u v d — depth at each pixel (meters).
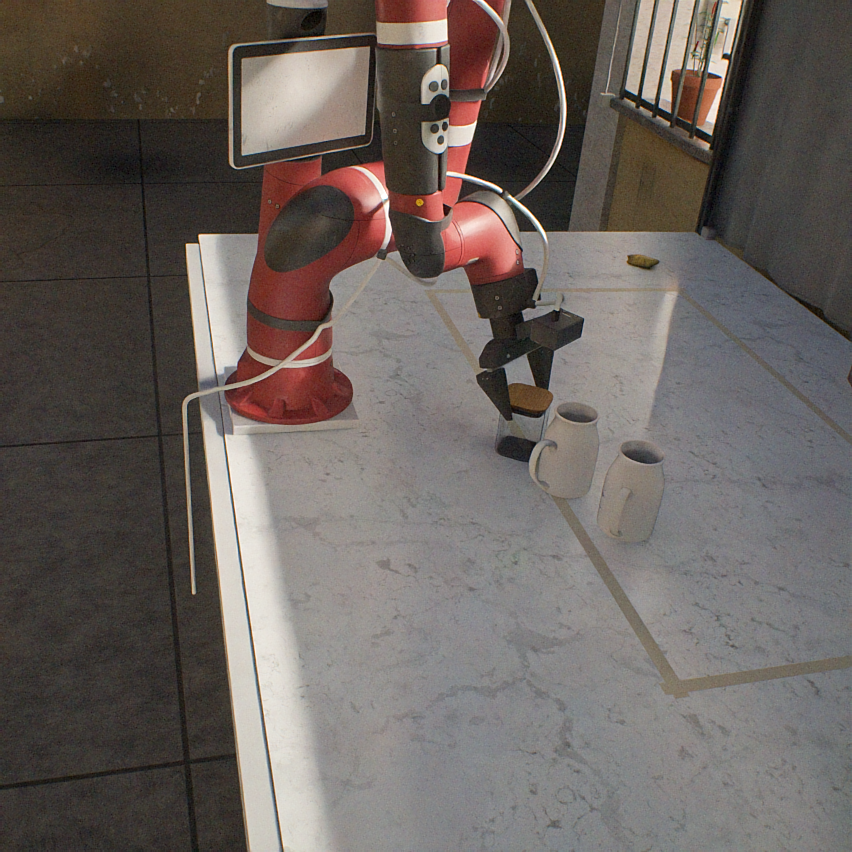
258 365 1.496
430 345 1.806
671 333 1.942
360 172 1.358
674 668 1.129
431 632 1.150
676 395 1.715
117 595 2.322
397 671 1.091
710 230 2.445
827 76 2.026
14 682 2.059
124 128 5.866
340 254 1.353
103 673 2.105
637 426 1.609
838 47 1.984
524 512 1.374
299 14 1.242
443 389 1.664
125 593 2.331
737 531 1.375
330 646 1.117
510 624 1.173
